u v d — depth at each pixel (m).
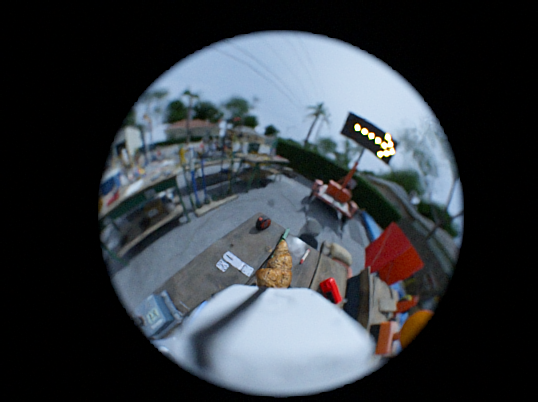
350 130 1.332
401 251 0.259
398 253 0.276
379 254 0.480
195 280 0.218
